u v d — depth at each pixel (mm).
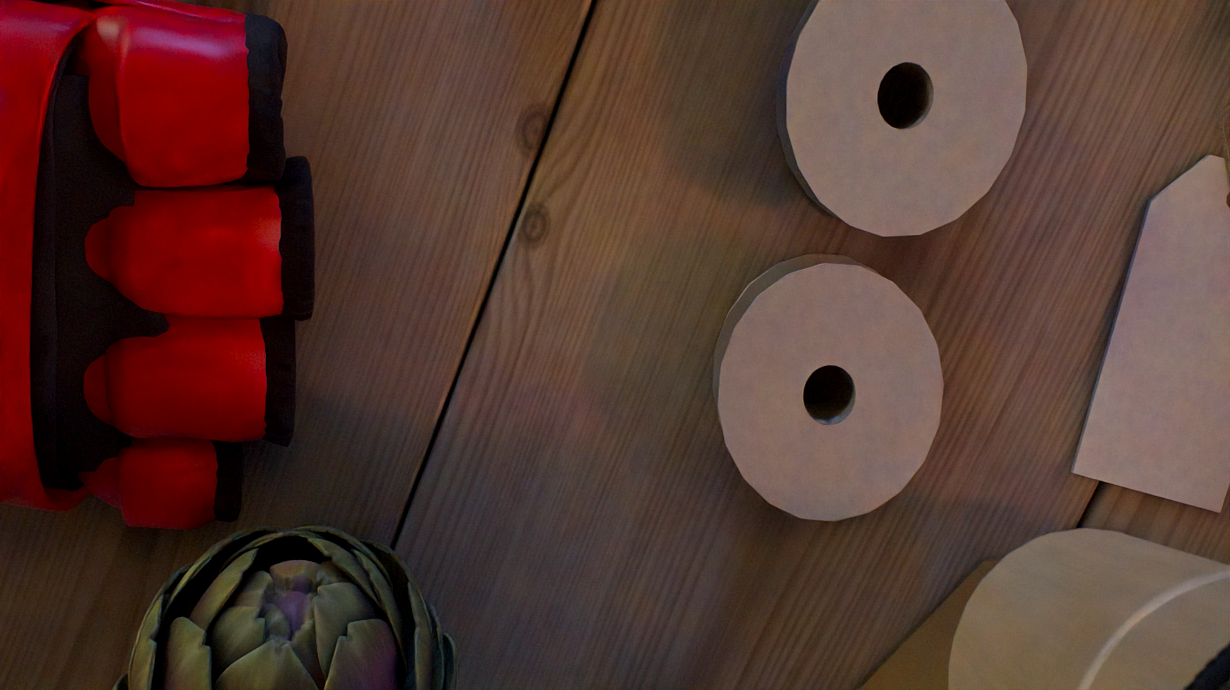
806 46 287
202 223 259
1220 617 66
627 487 333
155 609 272
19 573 341
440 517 336
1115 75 308
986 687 93
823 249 319
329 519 336
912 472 307
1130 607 77
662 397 328
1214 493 328
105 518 337
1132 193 314
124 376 276
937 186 293
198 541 338
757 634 341
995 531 333
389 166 316
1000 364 324
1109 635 75
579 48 312
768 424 305
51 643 345
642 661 343
